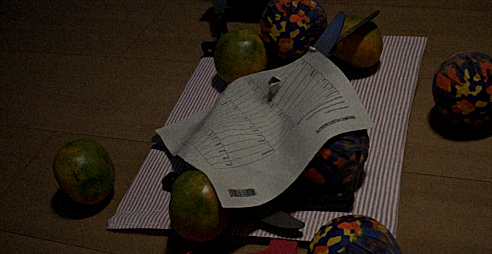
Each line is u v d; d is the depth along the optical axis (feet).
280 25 3.130
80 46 3.995
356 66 3.217
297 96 2.782
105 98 3.537
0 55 4.084
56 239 2.806
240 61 3.191
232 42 3.211
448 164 2.780
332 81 2.713
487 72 2.743
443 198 2.644
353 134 2.573
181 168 2.966
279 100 2.830
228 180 2.546
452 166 2.767
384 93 3.134
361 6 3.829
